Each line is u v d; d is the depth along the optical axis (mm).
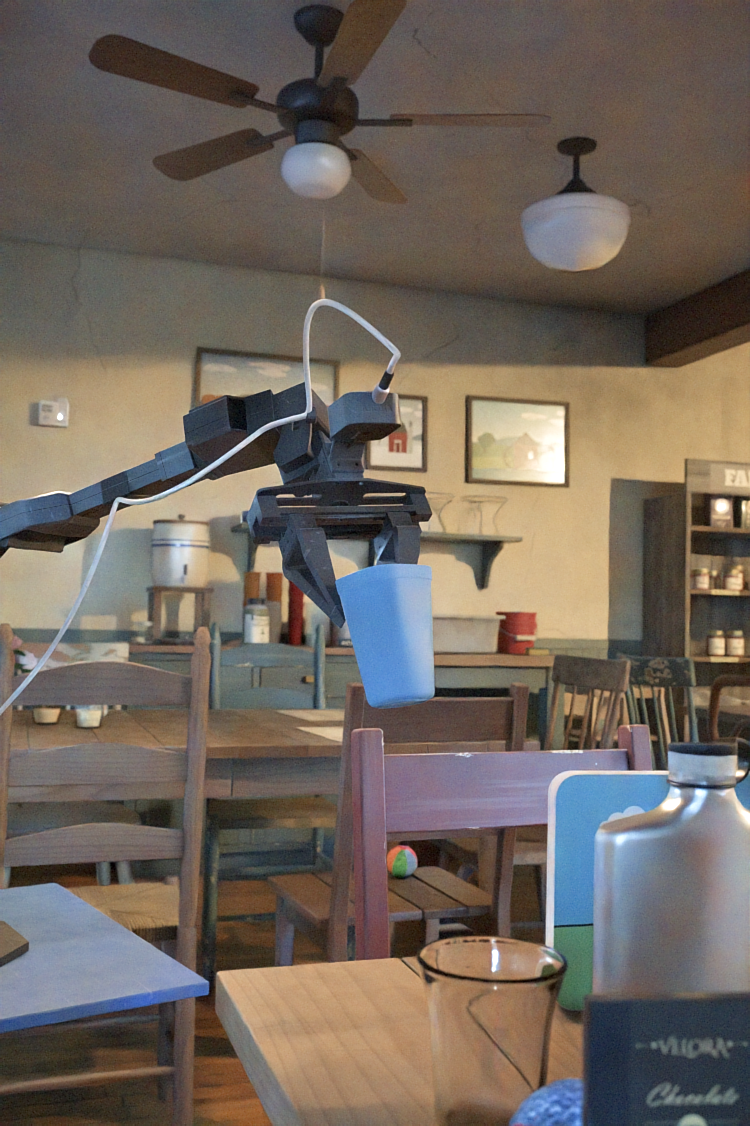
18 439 4675
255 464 988
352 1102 623
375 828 1180
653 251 4670
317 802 3428
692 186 3970
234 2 2849
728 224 4337
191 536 4569
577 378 5513
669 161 3761
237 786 2373
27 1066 2484
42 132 3650
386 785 1202
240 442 956
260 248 4750
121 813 3175
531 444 5411
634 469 5593
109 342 4809
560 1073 671
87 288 4790
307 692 4475
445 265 4919
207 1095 2356
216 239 4649
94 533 4756
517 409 5395
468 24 2928
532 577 5392
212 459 971
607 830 632
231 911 3826
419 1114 610
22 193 4187
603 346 5567
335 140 2874
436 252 4748
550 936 784
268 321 5034
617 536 5547
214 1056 2565
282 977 836
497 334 5387
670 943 622
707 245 4581
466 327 5338
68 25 2980
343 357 5138
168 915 2103
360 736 1196
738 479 5333
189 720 2000
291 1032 726
